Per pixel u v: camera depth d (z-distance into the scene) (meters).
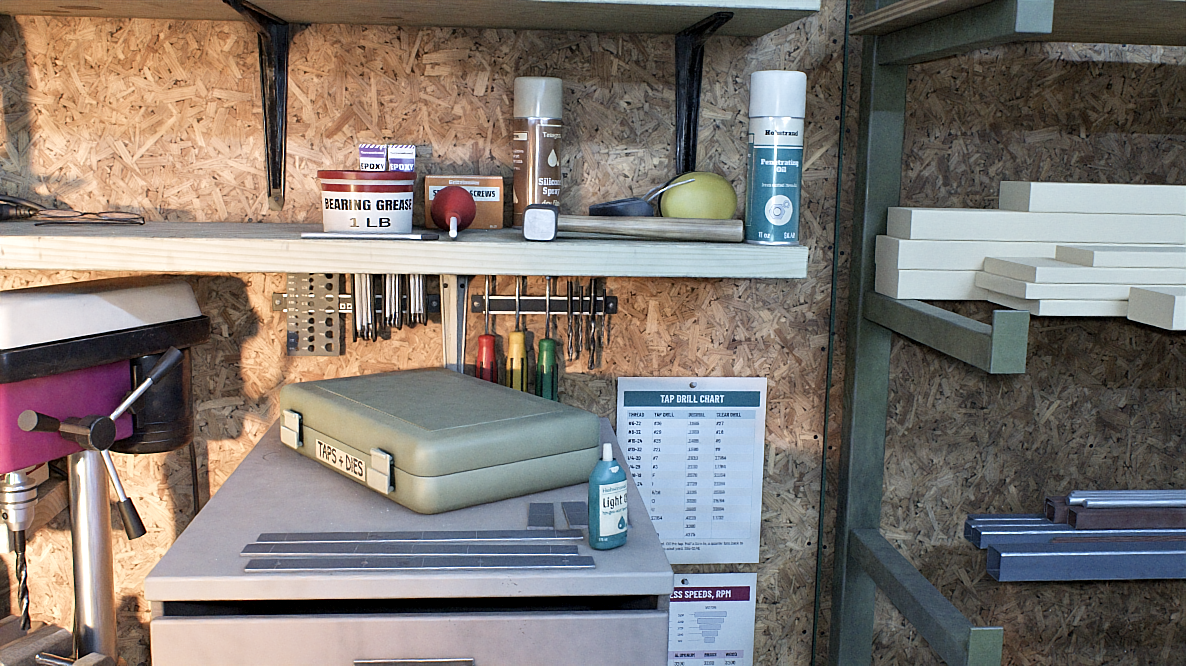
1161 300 1.227
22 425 1.124
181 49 1.473
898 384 1.629
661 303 1.580
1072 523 1.533
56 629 1.326
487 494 1.160
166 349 1.365
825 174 1.572
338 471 1.259
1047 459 1.667
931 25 1.296
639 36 1.521
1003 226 1.432
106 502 1.362
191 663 0.962
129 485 1.555
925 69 1.562
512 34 1.506
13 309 1.177
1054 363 1.644
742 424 1.613
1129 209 1.442
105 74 1.469
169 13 1.400
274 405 1.555
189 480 1.561
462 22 1.437
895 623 1.686
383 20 1.433
